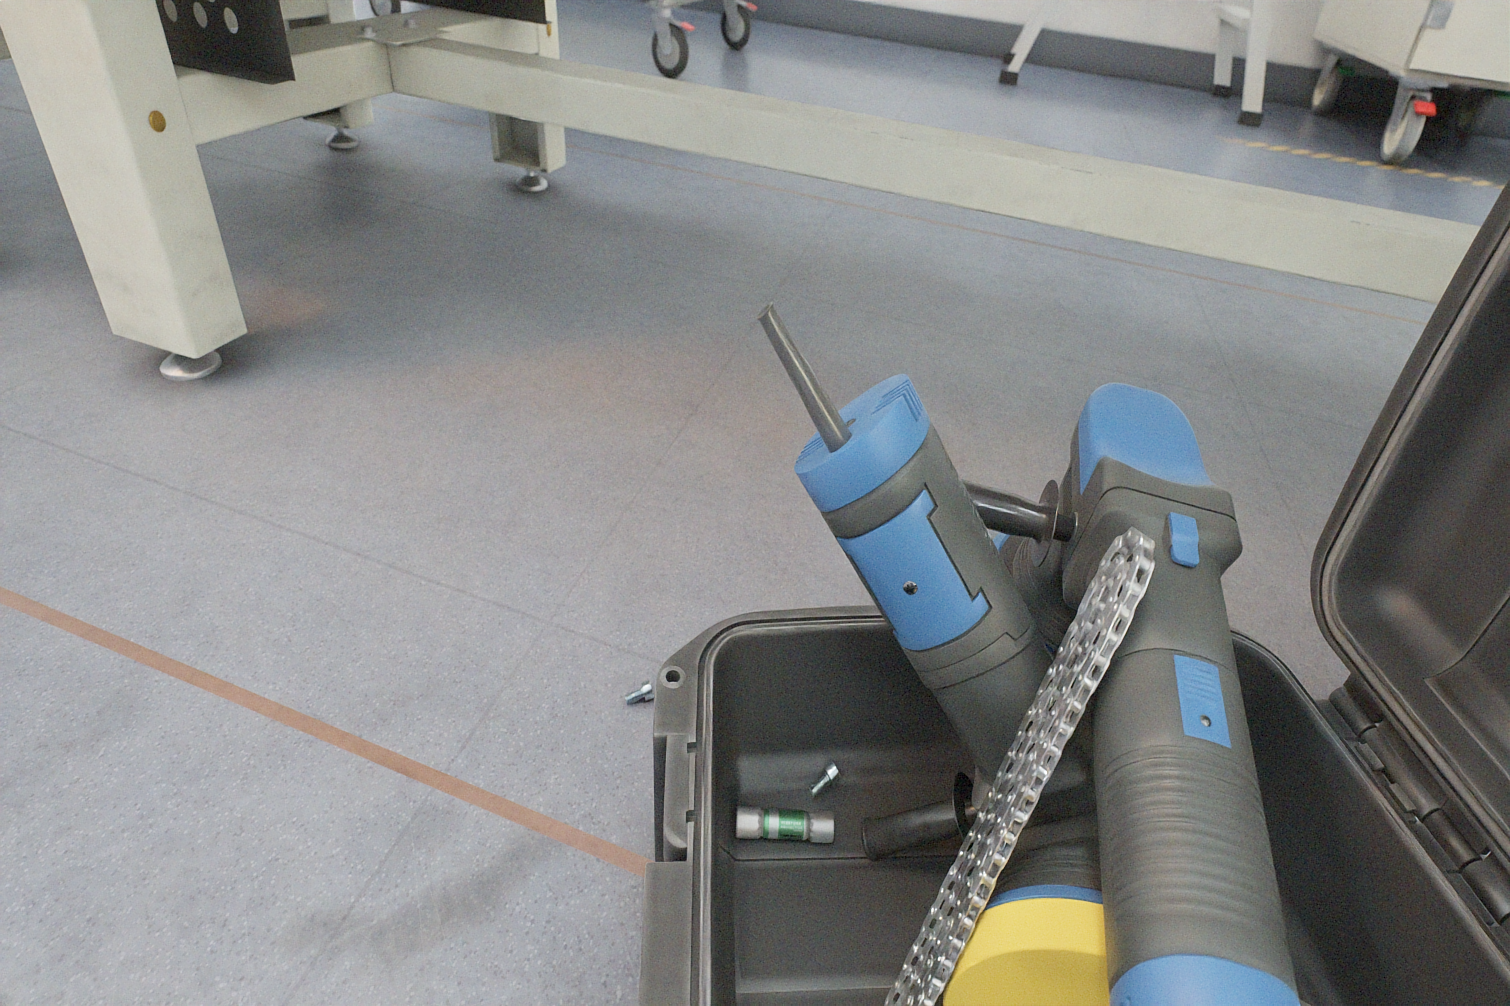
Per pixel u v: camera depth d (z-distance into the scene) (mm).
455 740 431
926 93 2029
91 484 566
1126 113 2071
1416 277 599
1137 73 2530
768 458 671
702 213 1144
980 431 738
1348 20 2088
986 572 284
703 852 292
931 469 268
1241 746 245
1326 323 1035
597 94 741
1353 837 349
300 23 1183
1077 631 287
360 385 701
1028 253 1140
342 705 442
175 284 623
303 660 463
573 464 639
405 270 898
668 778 316
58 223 910
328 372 713
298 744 420
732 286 948
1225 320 1010
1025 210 667
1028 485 676
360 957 343
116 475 576
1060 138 1760
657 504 608
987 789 329
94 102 561
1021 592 369
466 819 397
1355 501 381
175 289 624
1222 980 205
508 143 1170
